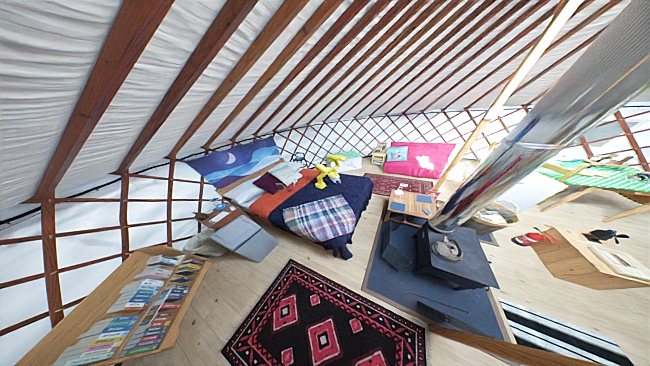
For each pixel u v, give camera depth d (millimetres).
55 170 675
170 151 1424
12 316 766
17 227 825
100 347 825
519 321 1073
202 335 1164
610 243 1510
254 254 1537
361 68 1377
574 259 1201
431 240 1234
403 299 1247
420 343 1020
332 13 616
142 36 345
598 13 991
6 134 409
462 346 995
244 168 2282
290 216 1600
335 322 1159
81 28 297
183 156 1662
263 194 2088
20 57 283
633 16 370
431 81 1959
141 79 492
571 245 1240
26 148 496
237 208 1833
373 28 881
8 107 350
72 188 1009
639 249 1435
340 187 2056
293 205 1783
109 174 1179
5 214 796
